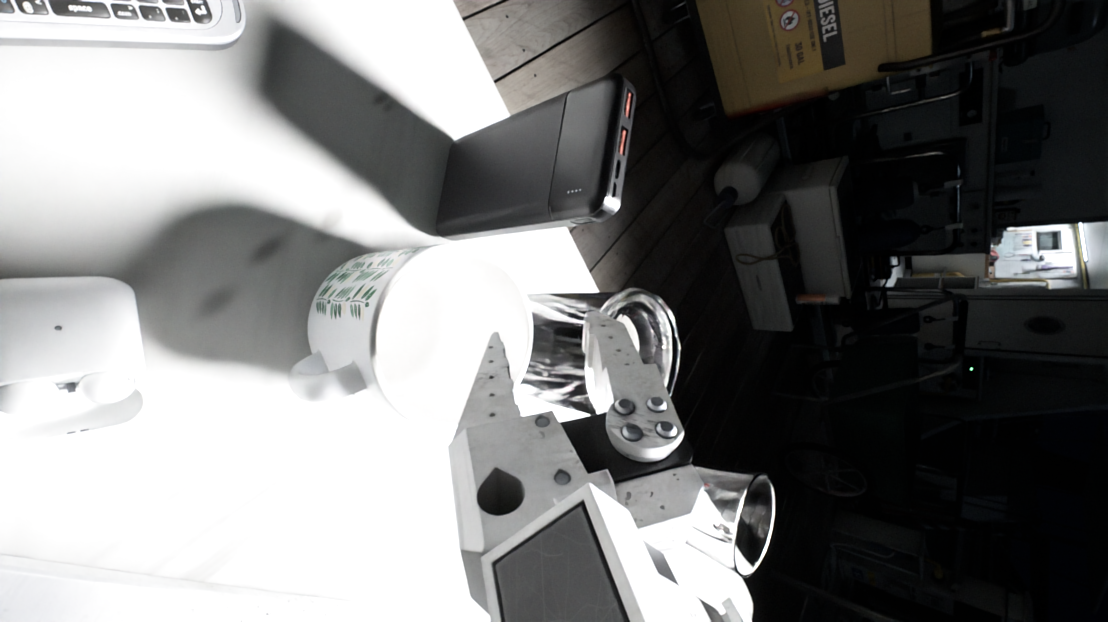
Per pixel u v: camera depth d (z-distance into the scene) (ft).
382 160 0.868
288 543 0.785
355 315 0.628
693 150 5.710
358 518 0.872
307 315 0.789
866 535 11.980
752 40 4.876
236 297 0.713
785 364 8.952
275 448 0.764
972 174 11.591
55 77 0.561
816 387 9.994
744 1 4.679
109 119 0.599
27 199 0.551
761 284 6.863
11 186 0.541
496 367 0.546
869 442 7.521
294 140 0.759
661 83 5.115
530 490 0.371
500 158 0.807
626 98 0.657
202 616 0.669
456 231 0.888
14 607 0.532
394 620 0.937
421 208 0.932
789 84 4.963
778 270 6.564
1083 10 4.959
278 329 0.758
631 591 0.252
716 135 6.357
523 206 0.736
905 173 12.311
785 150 8.627
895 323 9.350
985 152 11.143
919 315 9.218
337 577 0.848
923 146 11.757
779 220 6.447
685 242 5.846
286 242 0.759
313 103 0.777
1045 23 3.462
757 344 7.817
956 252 13.034
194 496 0.687
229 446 0.717
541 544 0.302
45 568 0.557
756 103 5.287
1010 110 11.327
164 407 0.657
